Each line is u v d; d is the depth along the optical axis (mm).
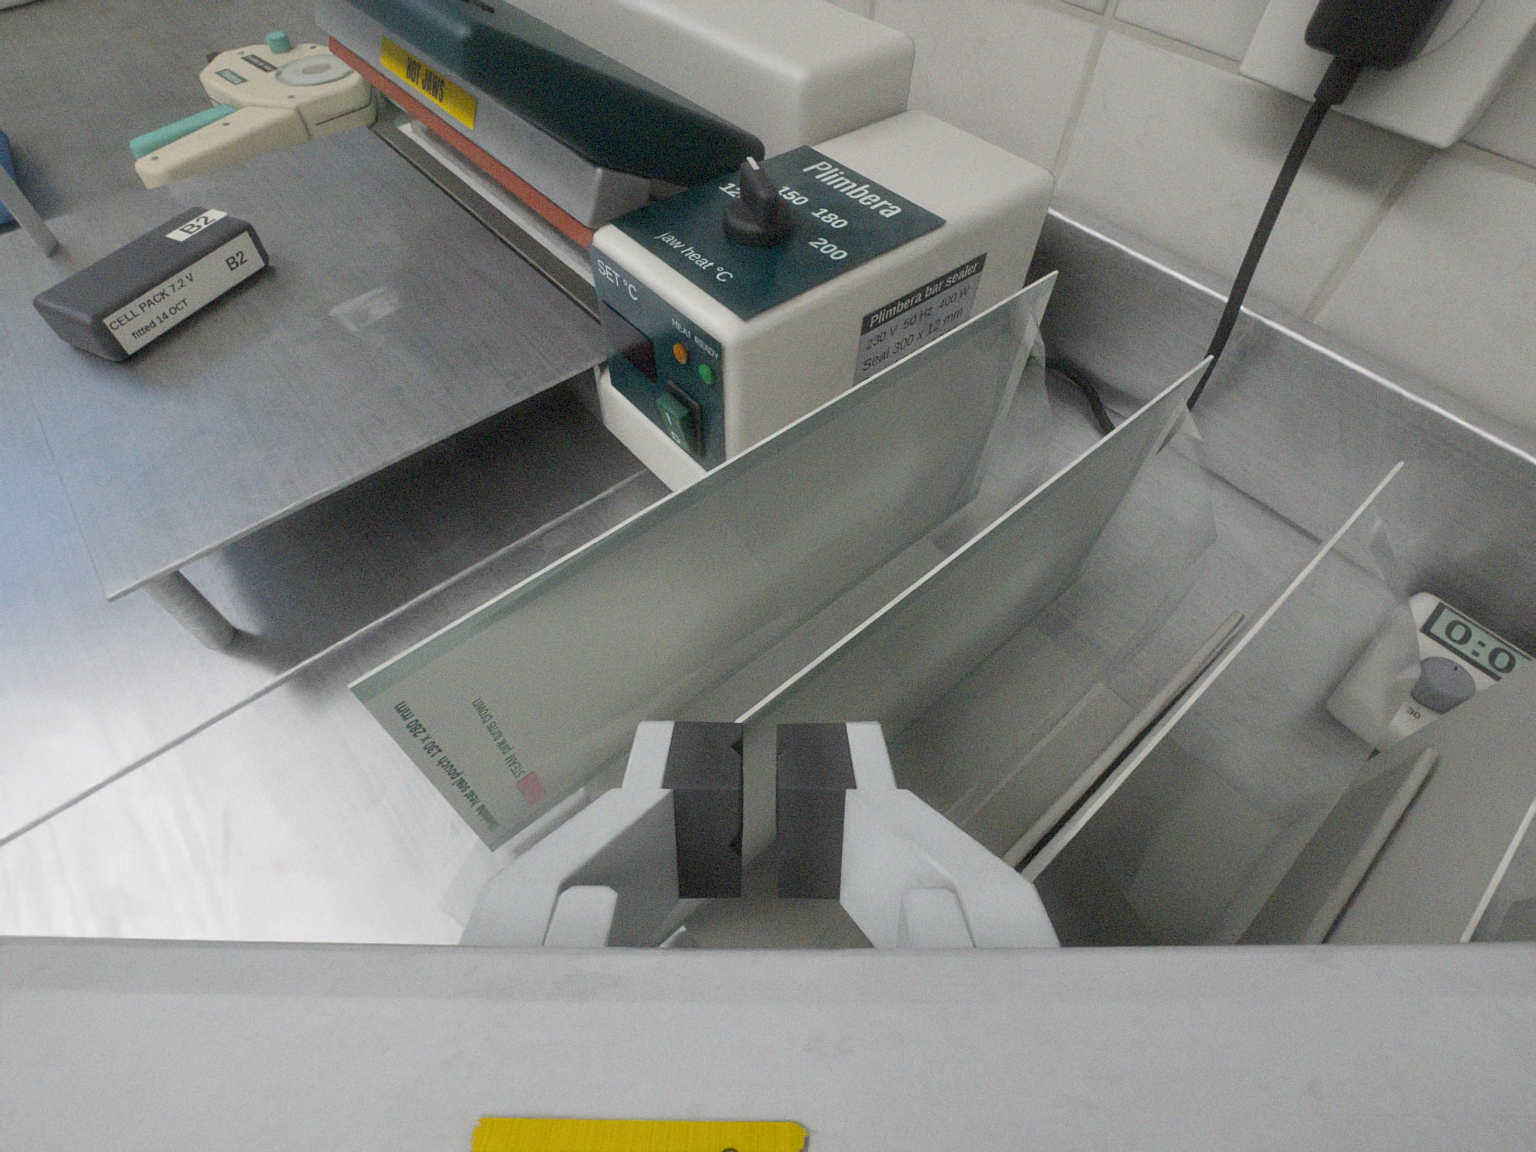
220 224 392
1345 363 338
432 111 401
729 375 281
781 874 97
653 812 89
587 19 431
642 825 87
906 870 83
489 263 418
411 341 376
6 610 349
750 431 308
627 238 300
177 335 377
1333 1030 52
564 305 396
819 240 301
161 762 307
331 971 58
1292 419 368
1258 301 362
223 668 333
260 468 323
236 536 301
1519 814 167
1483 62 250
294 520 385
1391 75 270
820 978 57
